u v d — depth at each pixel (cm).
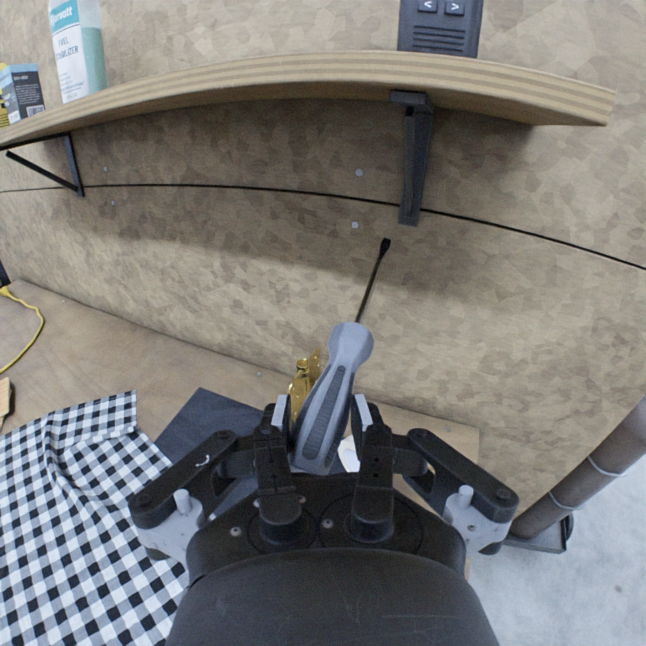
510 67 11.3
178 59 30.3
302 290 44.7
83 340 60.5
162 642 22.0
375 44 24.1
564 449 43.6
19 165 52.5
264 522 7.6
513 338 36.8
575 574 86.1
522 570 91.5
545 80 11.0
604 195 23.8
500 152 26.1
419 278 37.3
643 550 86.7
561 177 24.8
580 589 81.0
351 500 9.5
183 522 8.8
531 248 30.0
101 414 45.5
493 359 39.7
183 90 17.5
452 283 36.1
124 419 45.3
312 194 36.2
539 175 25.7
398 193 32.4
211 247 46.1
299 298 45.7
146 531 8.2
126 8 27.2
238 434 45.2
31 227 64.3
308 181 35.2
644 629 62.8
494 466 51.8
